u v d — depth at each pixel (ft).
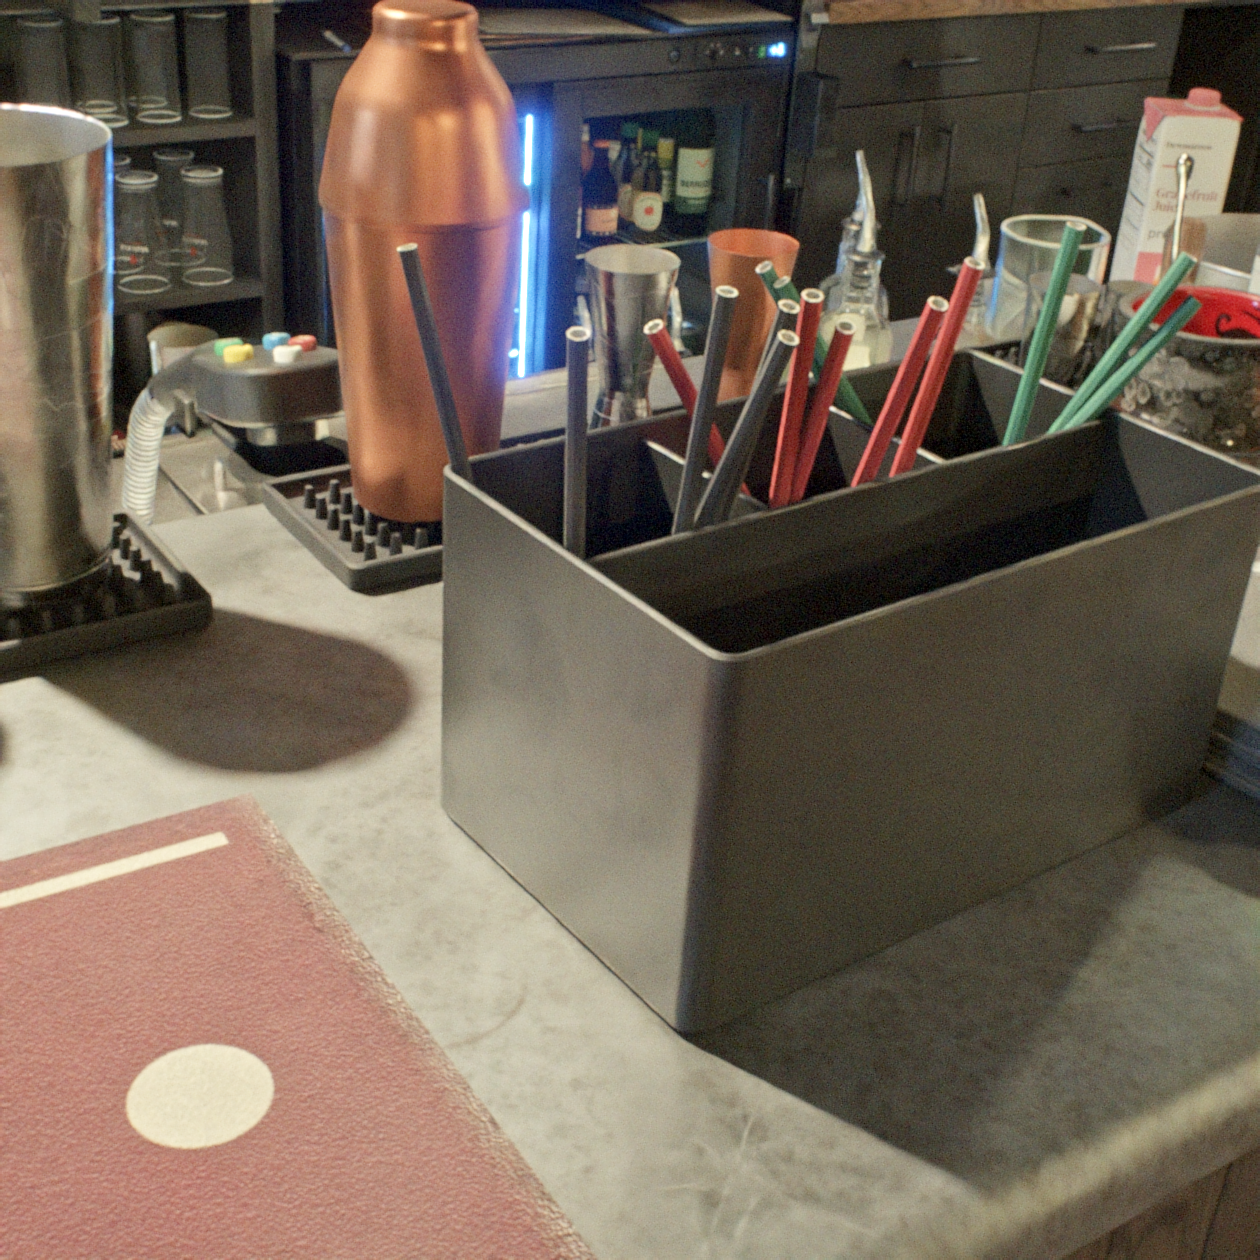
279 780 2.031
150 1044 1.620
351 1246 1.426
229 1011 1.663
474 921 1.825
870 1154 1.569
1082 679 1.820
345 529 2.546
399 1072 1.604
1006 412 2.186
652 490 1.949
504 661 1.780
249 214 8.957
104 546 2.290
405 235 2.298
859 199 4.880
